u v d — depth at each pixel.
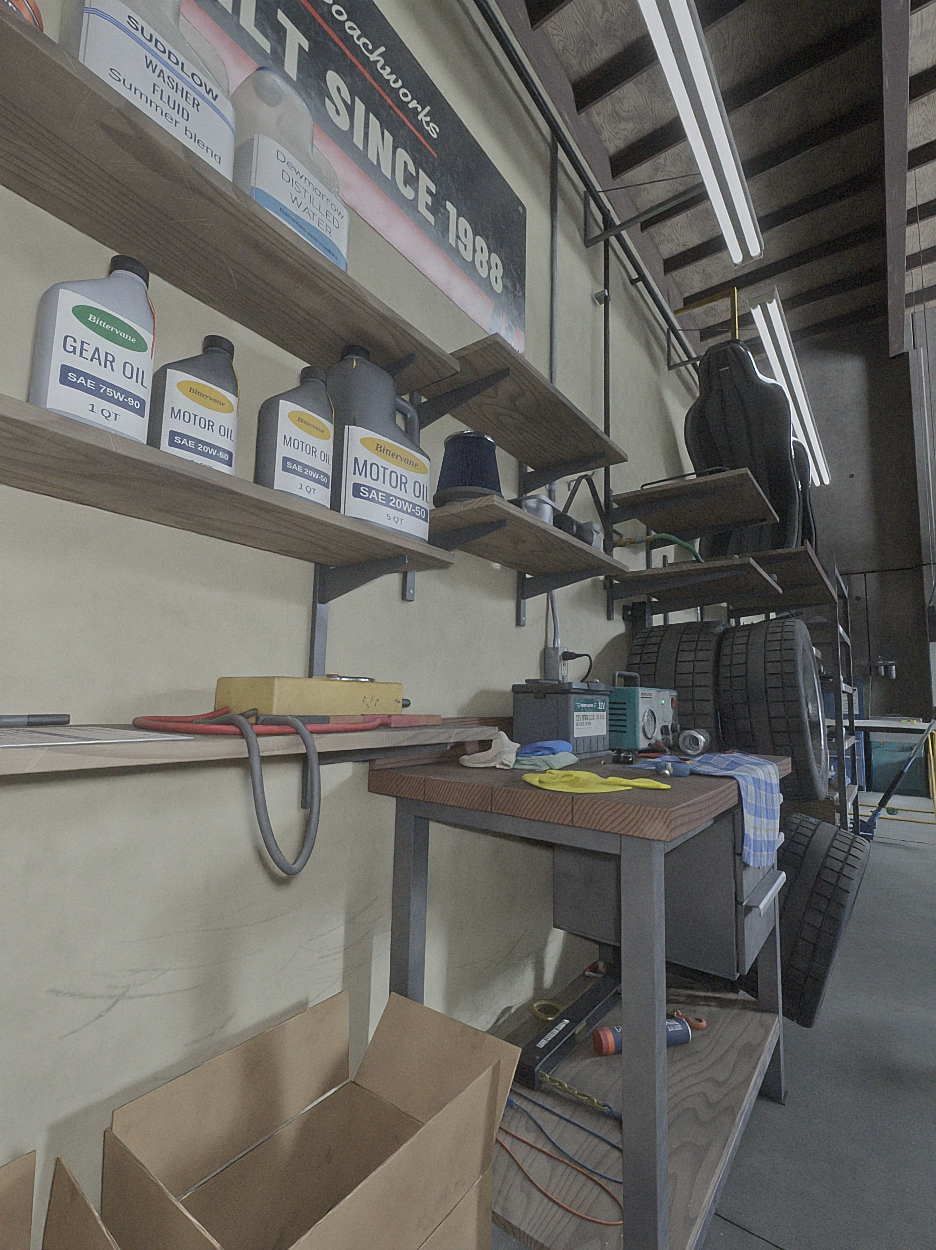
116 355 0.609
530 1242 0.876
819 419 8.544
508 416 1.361
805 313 8.037
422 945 1.107
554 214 1.946
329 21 1.173
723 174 1.837
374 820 1.169
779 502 2.952
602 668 2.116
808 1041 1.783
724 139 1.694
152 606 0.838
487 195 1.630
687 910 1.317
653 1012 0.801
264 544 0.904
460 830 1.394
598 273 2.268
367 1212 0.616
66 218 0.724
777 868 1.743
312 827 0.570
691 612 3.092
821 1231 1.136
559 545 1.307
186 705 0.871
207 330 0.928
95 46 0.617
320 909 1.052
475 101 1.606
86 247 0.791
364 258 1.224
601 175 5.601
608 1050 1.312
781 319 2.517
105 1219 0.670
